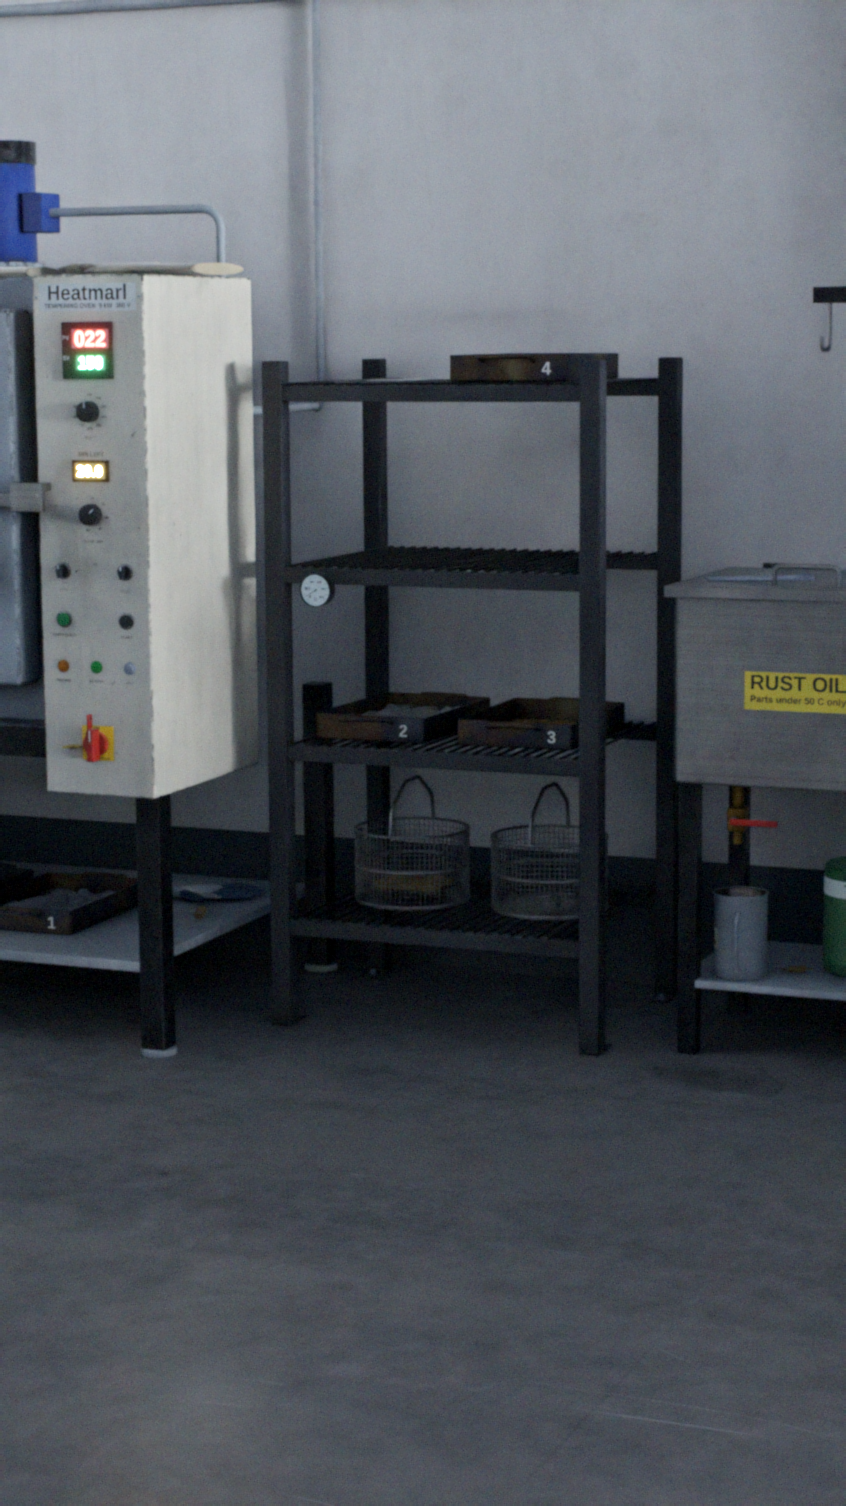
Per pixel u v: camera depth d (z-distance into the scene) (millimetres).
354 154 5681
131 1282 3927
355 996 5618
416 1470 3269
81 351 4966
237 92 5760
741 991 5088
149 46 5822
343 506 5805
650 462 5535
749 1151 4534
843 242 5324
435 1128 4678
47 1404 3480
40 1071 5061
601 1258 4014
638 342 5508
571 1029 5338
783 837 5543
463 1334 3713
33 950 5251
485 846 5794
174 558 5076
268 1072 5042
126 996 5632
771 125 5344
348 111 5672
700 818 5092
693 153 5410
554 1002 5555
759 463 5450
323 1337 3706
